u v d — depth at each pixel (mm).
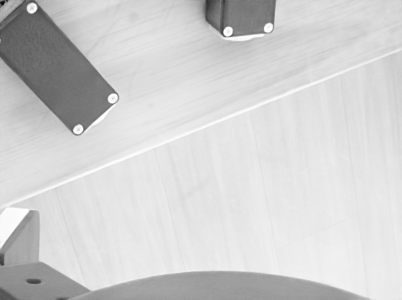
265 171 1941
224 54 705
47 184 693
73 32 653
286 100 1891
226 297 91
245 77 720
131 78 684
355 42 745
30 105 663
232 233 1973
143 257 1913
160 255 1927
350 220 2083
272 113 1891
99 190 1812
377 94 1971
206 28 691
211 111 721
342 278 2145
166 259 1936
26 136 671
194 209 1913
